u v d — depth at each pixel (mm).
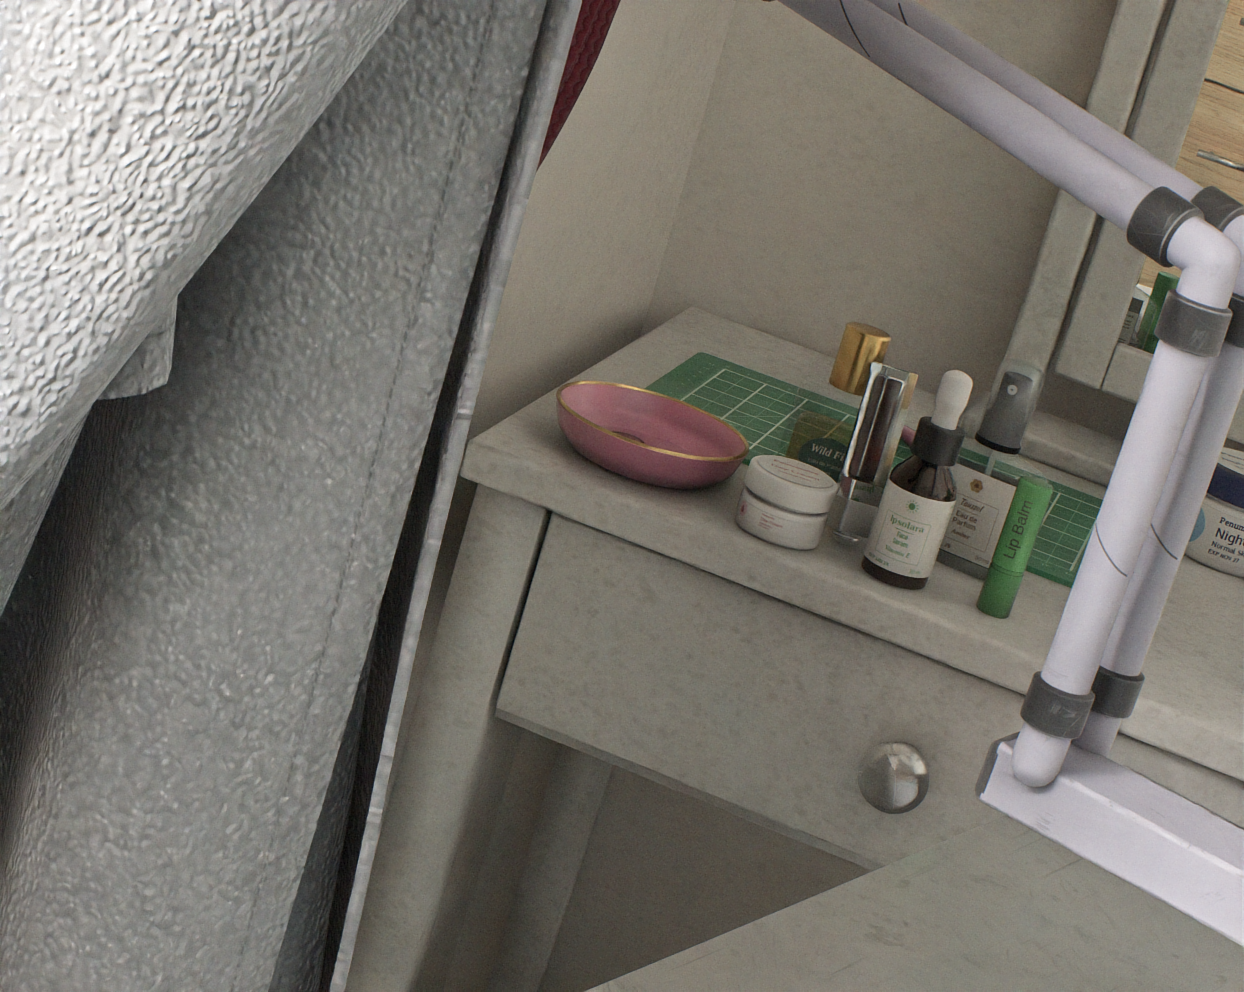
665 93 1560
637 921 1821
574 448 1334
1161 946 1037
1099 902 1062
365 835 842
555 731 1349
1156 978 1008
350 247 758
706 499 1319
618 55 1437
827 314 1664
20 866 826
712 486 1341
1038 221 1592
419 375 779
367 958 1429
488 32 744
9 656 869
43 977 819
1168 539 928
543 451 1328
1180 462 920
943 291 1628
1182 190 913
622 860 1815
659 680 1318
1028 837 1108
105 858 806
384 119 747
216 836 814
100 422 820
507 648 1357
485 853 1859
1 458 714
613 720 1334
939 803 1269
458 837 1416
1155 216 872
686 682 1312
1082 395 1605
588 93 1410
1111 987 992
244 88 686
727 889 1787
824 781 1293
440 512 799
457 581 1353
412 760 1388
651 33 1484
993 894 1046
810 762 1293
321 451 779
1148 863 911
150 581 786
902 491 1250
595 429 1306
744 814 1334
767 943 963
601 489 1296
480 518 1339
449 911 1822
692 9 1549
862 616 1252
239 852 821
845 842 1295
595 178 1484
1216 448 916
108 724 798
